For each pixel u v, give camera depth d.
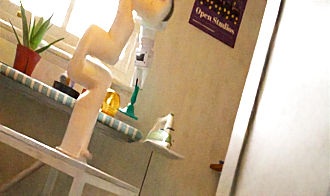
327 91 0.625
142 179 2.161
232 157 0.917
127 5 1.472
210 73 2.306
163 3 1.531
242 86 2.345
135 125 2.178
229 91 2.323
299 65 0.762
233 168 0.890
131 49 2.340
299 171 0.644
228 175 0.905
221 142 2.284
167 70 2.248
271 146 0.766
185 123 2.244
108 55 1.495
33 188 2.029
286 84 0.789
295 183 0.645
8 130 1.384
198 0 2.326
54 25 2.250
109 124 1.739
